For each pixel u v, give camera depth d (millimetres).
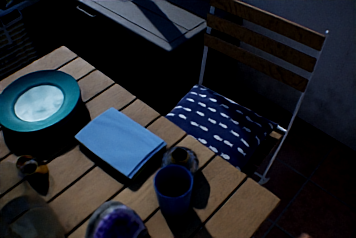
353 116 1583
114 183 720
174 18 1503
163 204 626
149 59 1509
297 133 1770
